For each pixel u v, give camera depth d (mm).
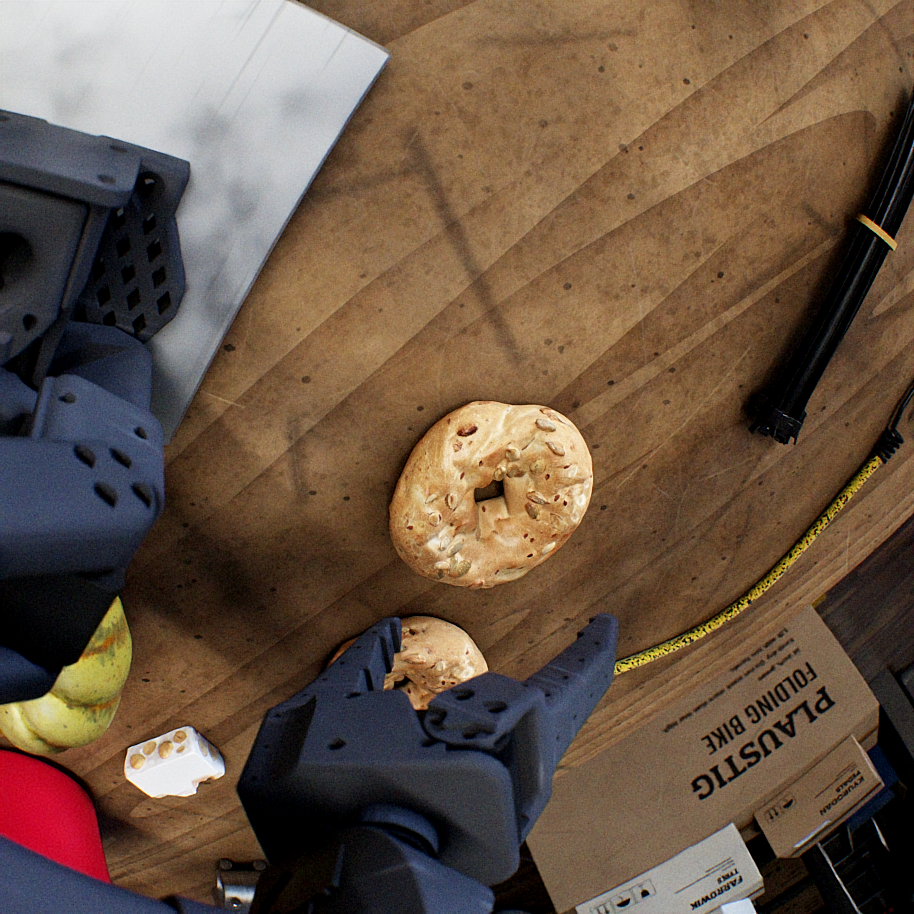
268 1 204
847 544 495
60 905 72
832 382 393
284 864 162
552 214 290
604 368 340
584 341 328
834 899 3842
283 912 140
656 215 303
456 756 159
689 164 293
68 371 217
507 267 298
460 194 275
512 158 273
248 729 412
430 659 375
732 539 441
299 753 165
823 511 459
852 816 2817
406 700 181
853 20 266
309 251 271
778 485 426
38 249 159
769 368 371
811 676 1609
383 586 376
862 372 397
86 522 131
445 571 337
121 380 208
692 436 380
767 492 427
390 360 306
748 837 1696
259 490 323
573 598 424
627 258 311
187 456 303
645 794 1659
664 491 397
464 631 413
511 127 266
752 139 294
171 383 268
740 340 354
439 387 320
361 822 157
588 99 267
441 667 378
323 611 374
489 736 166
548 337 322
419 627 382
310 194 259
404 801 161
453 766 157
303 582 359
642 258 313
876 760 2936
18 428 178
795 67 277
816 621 1689
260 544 339
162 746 386
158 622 348
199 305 255
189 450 302
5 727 235
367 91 232
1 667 144
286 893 147
